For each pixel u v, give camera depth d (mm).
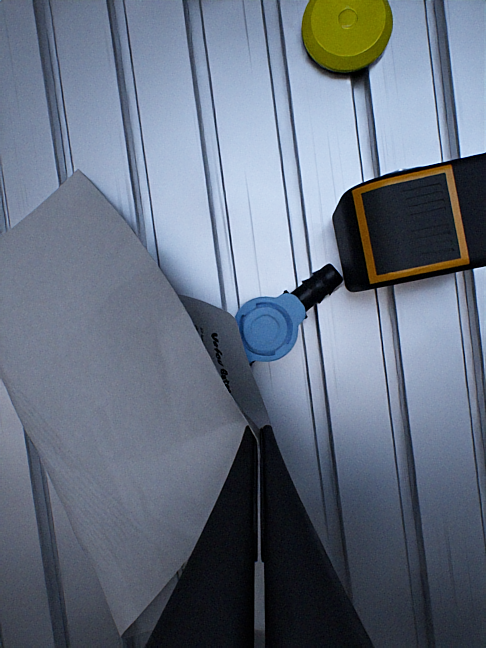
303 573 127
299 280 292
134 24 282
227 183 281
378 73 271
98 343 237
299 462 285
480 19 265
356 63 262
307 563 130
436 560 281
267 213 280
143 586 239
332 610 118
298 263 292
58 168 291
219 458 212
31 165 291
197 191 283
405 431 286
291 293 265
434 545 281
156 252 288
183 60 280
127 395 228
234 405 186
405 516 293
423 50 268
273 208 280
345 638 111
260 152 279
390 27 260
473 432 277
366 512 283
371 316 278
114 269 240
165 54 281
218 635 113
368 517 283
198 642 111
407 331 276
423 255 204
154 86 282
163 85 282
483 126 267
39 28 288
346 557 286
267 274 282
